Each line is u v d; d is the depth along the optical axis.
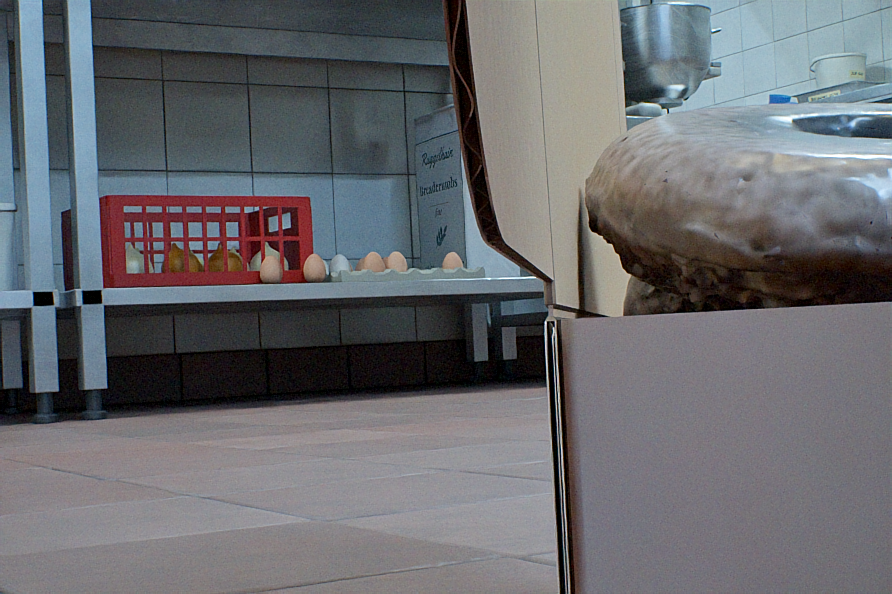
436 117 3.215
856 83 5.030
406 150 3.510
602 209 0.232
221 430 1.873
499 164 0.109
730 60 6.471
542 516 0.795
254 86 3.319
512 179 0.122
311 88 3.390
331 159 3.409
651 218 0.217
